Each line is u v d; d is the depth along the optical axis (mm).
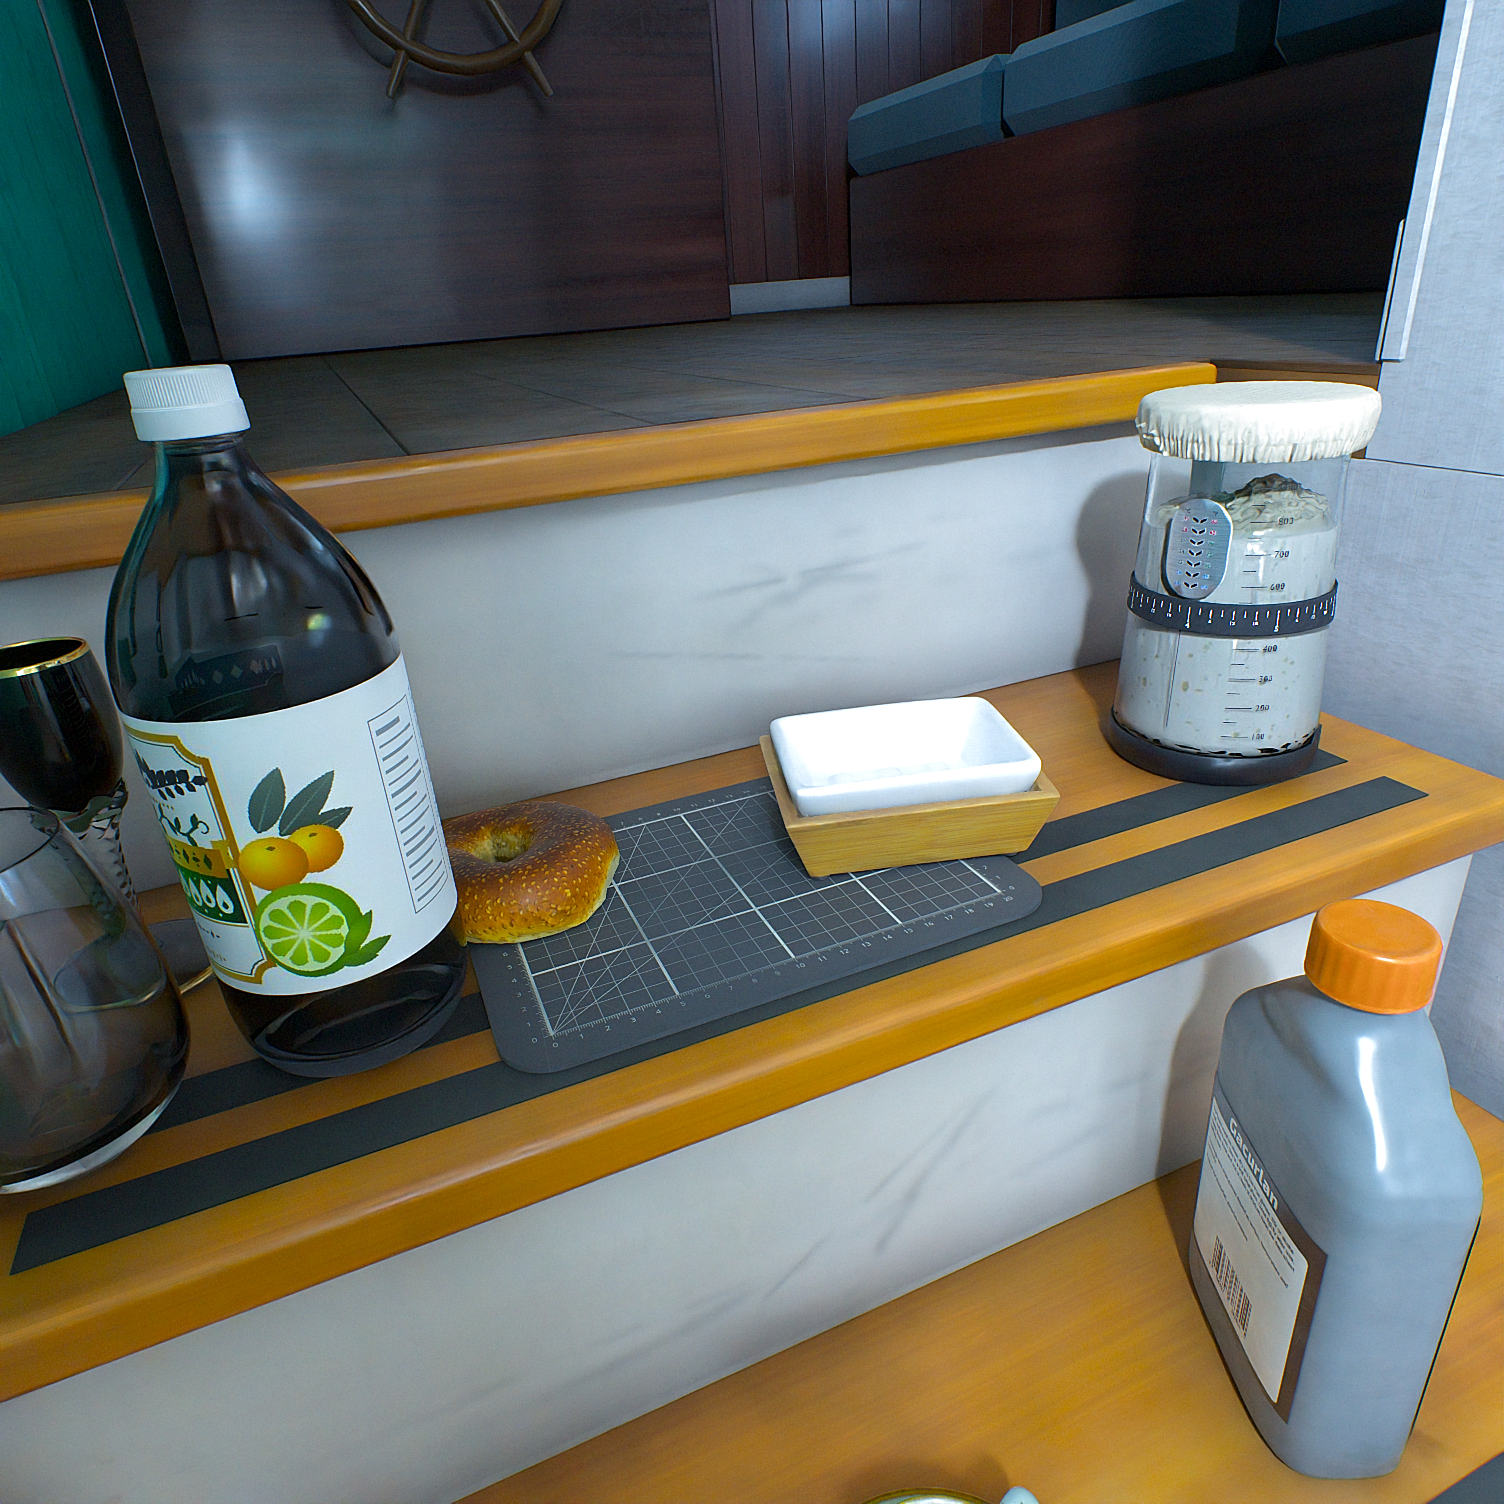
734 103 2368
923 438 550
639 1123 344
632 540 529
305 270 1807
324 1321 350
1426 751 541
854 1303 466
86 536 415
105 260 1359
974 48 2540
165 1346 328
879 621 608
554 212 1929
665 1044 369
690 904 448
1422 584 549
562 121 1879
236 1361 341
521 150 1870
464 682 522
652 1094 348
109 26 1895
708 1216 406
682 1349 430
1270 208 1405
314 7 1677
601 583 531
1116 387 587
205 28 1633
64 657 369
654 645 556
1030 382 581
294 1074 368
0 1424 315
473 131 1829
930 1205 461
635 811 532
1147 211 1602
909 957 406
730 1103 357
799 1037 369
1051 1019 446
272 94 1697
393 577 489
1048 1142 479
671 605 551
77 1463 331
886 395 570
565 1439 422
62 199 1166
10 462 565
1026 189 1843
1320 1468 387
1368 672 591
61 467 526
